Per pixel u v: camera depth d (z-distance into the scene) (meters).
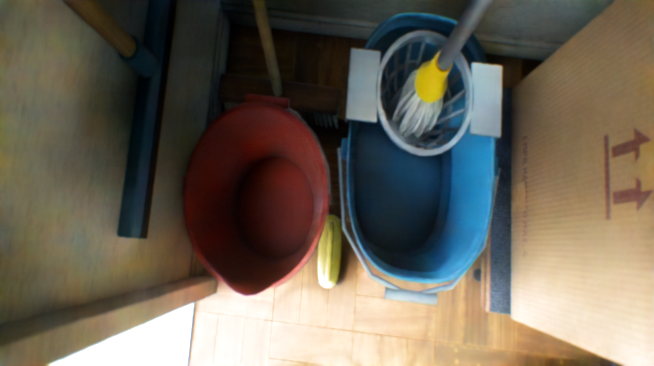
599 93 0.550
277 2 0.900
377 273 0.919
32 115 0.386
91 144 0.482
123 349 0.898
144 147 0.532
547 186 0.670
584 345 0.551
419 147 0.776
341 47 0.986
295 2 0.892
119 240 0.561
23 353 0.335
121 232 0.513
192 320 0.904
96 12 0.410
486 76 0.689
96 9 0.409
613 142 0.517
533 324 0.689
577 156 0.592
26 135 0.380
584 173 0.573
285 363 0.895
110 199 0.531
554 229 0.642
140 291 0.615
